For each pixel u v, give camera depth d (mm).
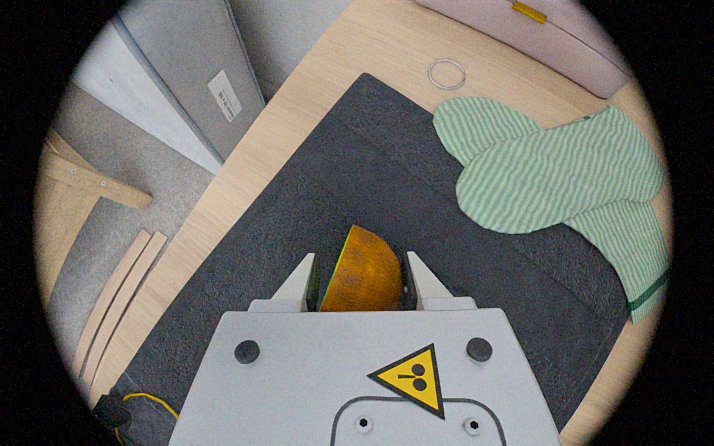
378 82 190
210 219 180
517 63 193
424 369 61
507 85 190
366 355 65
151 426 153
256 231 173
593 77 172
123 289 910
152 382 158
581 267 161
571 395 147
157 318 169
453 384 58
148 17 356
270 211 175
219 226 179
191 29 439
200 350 161
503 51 196
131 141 1043
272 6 582
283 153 186
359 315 75
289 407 55
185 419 52
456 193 171
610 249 157
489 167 167
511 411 52
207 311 165
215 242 177
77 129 1076
